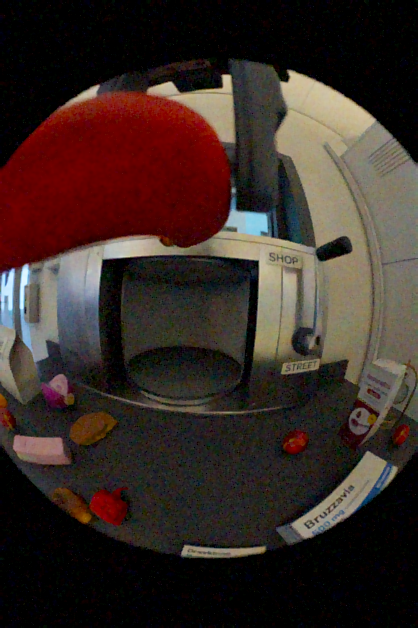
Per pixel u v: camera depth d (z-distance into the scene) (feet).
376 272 0.883
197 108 0.774
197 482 0.271
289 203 1.003
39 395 0.367
